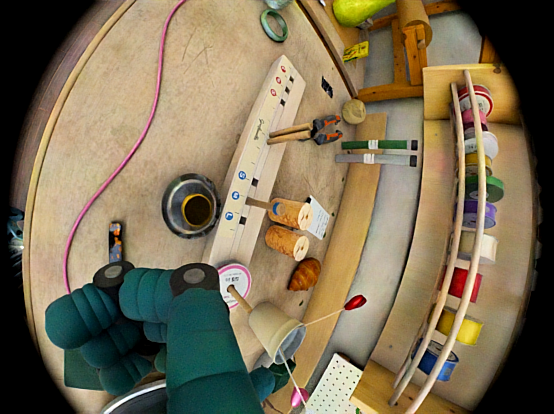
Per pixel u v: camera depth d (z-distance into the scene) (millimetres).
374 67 560
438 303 194
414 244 347
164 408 167
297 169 354
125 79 116
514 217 159
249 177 239
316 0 284
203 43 164
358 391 221
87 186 115
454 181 252
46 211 82
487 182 157
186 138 189
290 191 351
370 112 544
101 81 98
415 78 341
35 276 71
